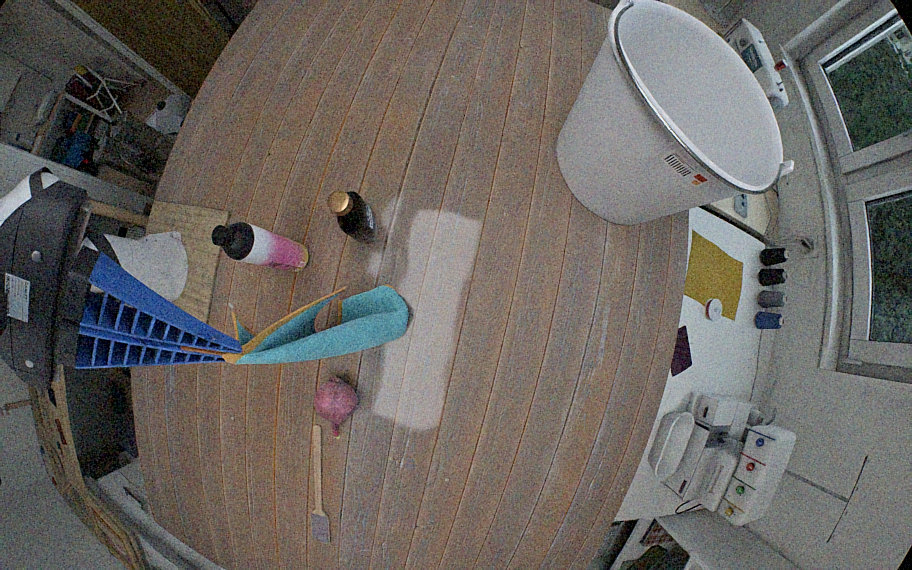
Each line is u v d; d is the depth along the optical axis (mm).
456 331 481
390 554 464
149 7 494
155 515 462
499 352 479
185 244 480
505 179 490
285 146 495
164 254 421
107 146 715
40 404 473
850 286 374
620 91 242
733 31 444
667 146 226
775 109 413
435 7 508
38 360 53
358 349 346
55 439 467
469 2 509
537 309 481
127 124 721
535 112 495
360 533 466
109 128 1464
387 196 490
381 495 470
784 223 636
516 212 487
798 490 345
